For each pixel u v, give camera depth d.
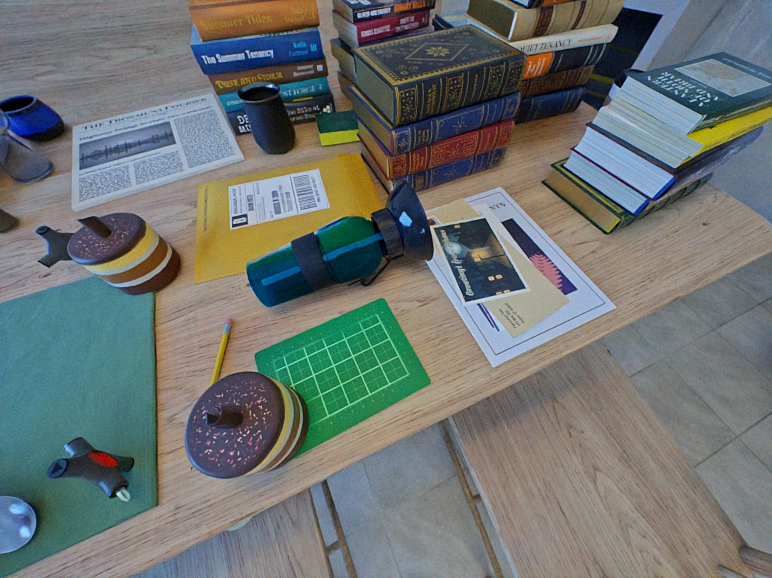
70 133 0.600
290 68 0.536
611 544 0.486
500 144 0.489
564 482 0.531
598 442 0.566
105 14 0.864
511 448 0.560
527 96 0.575
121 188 0.499
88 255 0.329
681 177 0.359
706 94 0.344
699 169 0.374
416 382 0.331
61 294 0.391
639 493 0.523
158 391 0.328
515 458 0.551
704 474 0.920
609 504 0.514
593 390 0.618
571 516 0.505
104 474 0.247
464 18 0.722
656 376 1.083
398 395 0.324
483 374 0.338
